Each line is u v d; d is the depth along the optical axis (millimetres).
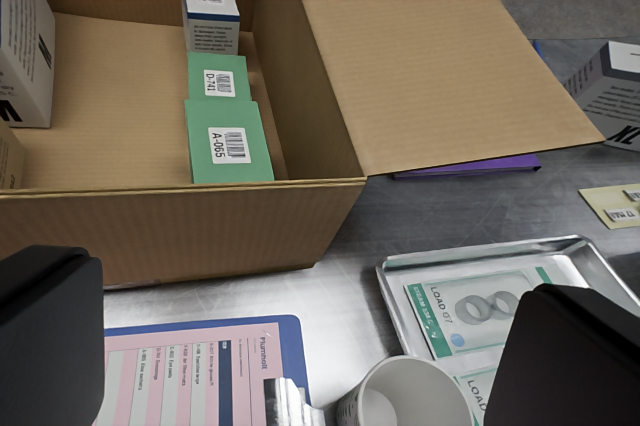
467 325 451
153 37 614
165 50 604
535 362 56
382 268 435
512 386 61
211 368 378
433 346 428
